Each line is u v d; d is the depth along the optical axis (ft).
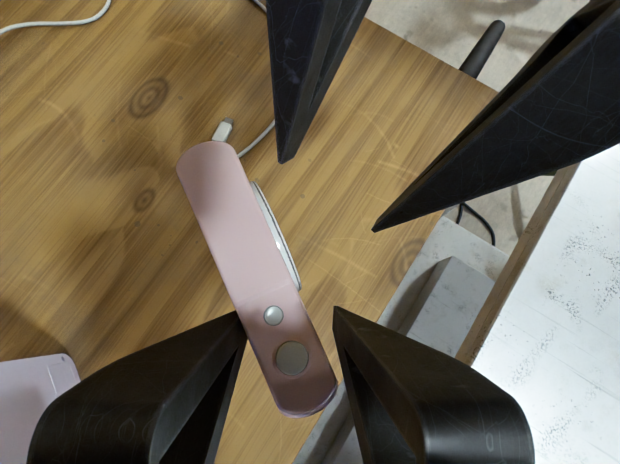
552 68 0.233
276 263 0.402
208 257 1.151
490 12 4.666
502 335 1.001
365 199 1.195
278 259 0.403
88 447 0.208
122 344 1.095
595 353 0.994
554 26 4.634
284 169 1.213
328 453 2.898
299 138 0.403
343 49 0.371
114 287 1.129
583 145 0.248
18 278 1.131
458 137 0.361
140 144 1.225
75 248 1.152
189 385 0.264
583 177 1.096
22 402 0.850
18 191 1.187
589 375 0.982
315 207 1.188
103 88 1.265
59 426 0.211
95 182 1.196
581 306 1.019
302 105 0.352
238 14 1.331
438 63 1.300
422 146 1.236
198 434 0.333
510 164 0.280
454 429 0.219
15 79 1.267
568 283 1.031
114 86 1.267
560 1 4.709
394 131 1.246
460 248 3.311
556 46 0.328
